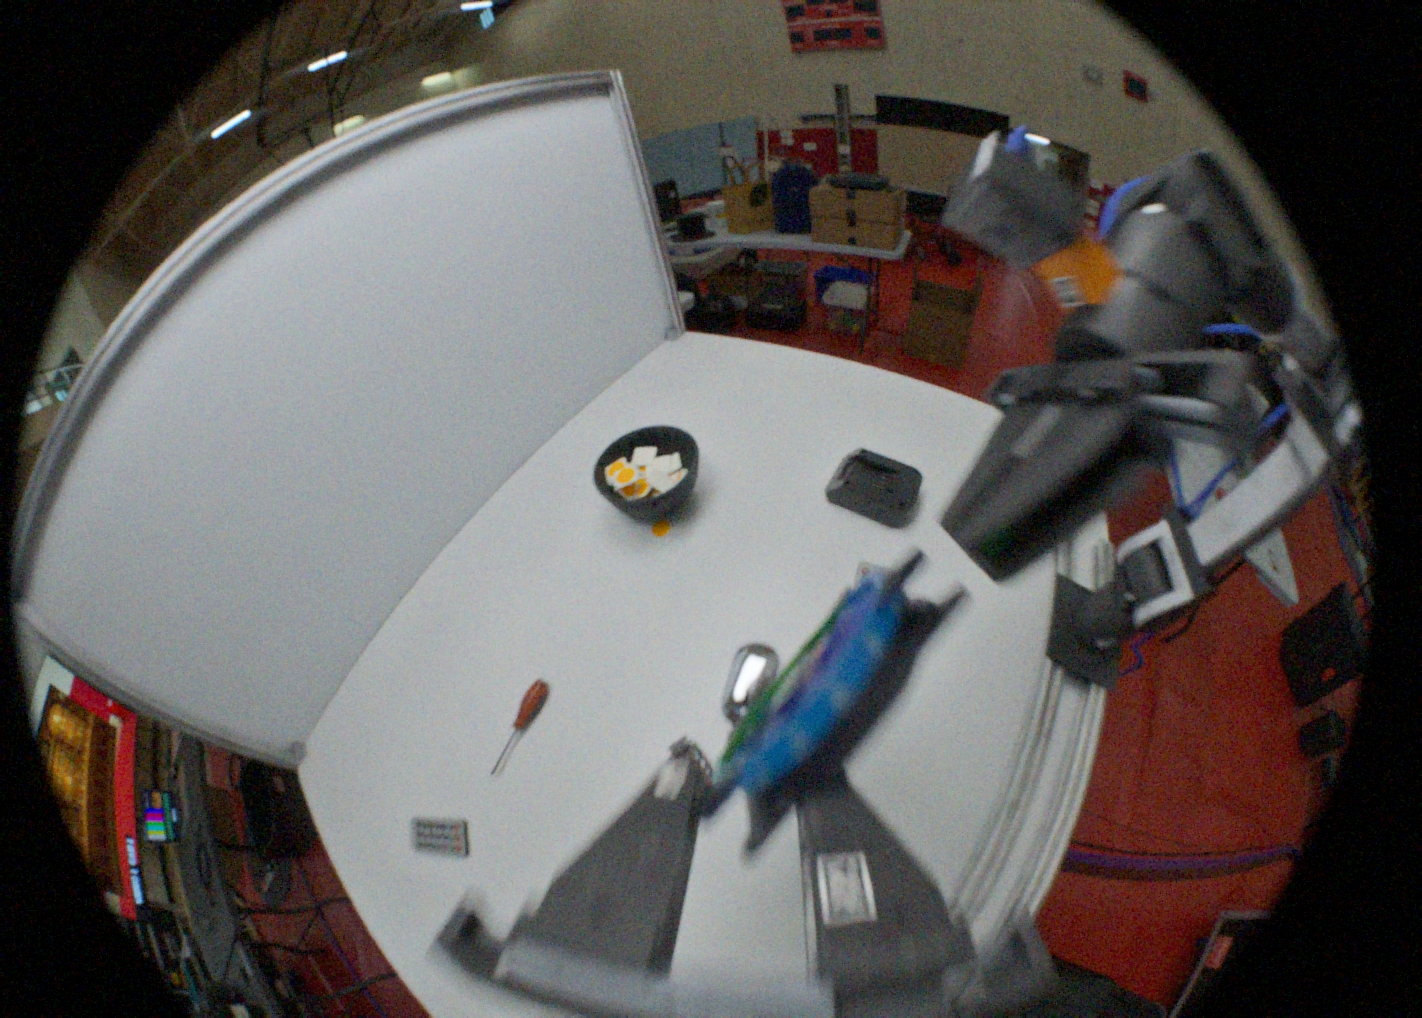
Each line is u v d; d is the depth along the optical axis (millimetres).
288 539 397
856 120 5175
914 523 505
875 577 153
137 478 142
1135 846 504
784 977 52
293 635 435
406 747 452
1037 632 377
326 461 419
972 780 312
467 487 668
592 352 777
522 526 652
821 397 695
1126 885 436
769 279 2770
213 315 176
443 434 582
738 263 2989
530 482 717
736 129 7289
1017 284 2754
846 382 711
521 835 368
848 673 109
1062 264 74
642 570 551
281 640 415
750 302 2682
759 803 120
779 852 323
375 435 476
